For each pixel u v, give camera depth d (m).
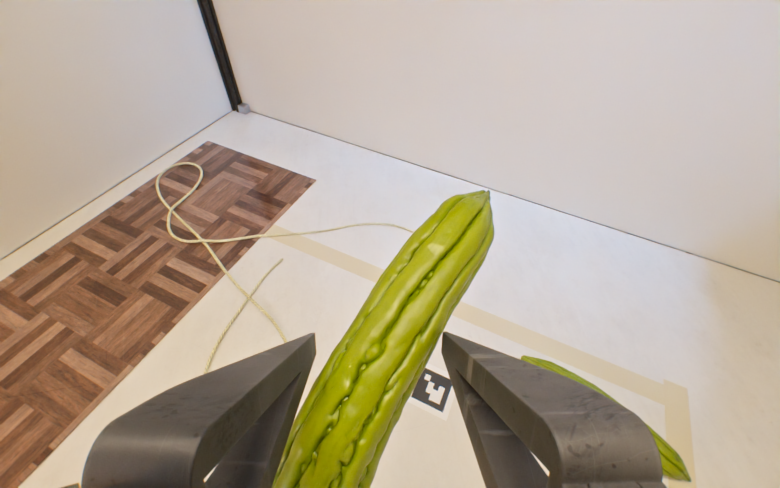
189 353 0.440
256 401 0.087
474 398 0.114
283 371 0.105
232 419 0.075
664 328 0.495
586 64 0.469
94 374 0.416
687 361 0.465
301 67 0.670
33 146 0.505
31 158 0.508
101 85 0.555
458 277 0.138
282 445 0.107
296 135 0.760
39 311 0.465
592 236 0.605
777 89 0.406
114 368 0.422
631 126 0.497
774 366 0.466
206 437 0.065
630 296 0.528
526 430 0.075
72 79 0.518
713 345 0.482
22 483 0.348
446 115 0.609
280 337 0.460
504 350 0.463
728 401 0.433
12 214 0.511
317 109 0.724
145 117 0.636
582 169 0.571
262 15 0.629
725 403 0.431
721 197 0.510
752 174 0.474
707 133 0.464
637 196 0.562
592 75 0.475
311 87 0.692
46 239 0.546
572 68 0.479
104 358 0.429
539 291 0.526
